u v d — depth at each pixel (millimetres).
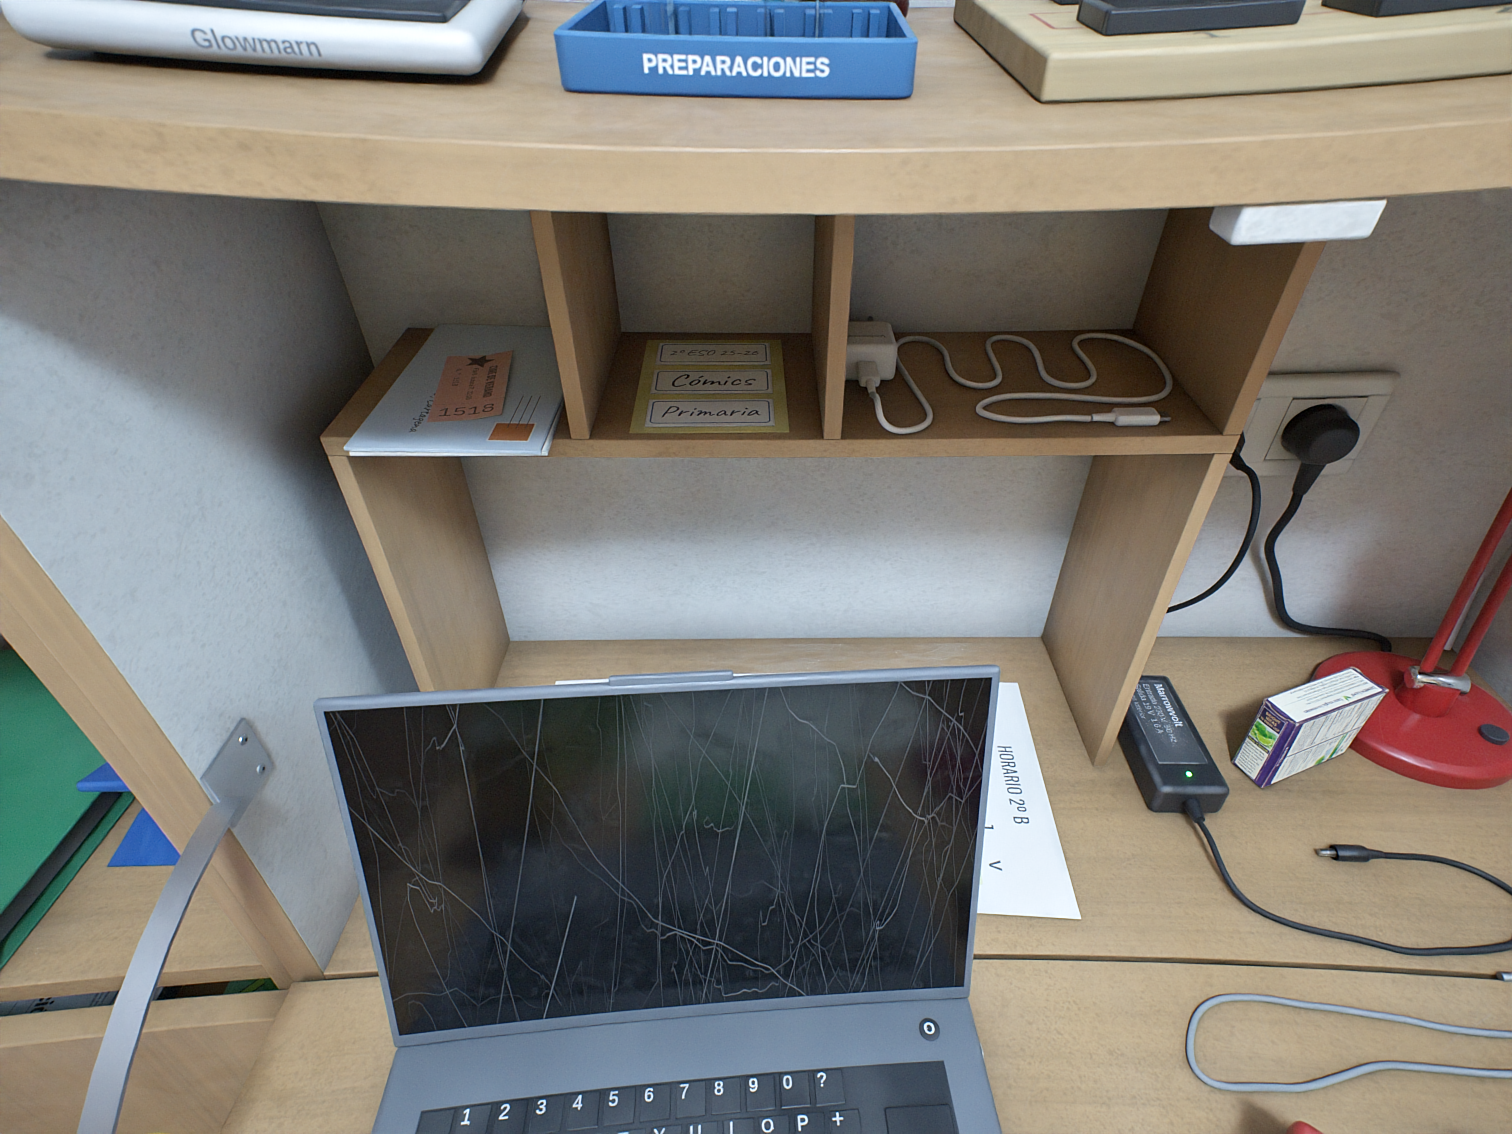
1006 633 776
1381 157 256
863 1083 477
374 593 596
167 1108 620
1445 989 546
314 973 540
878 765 438
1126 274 570
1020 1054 505
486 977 476
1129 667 596
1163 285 549
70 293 357
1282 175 257
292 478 499
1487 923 579
